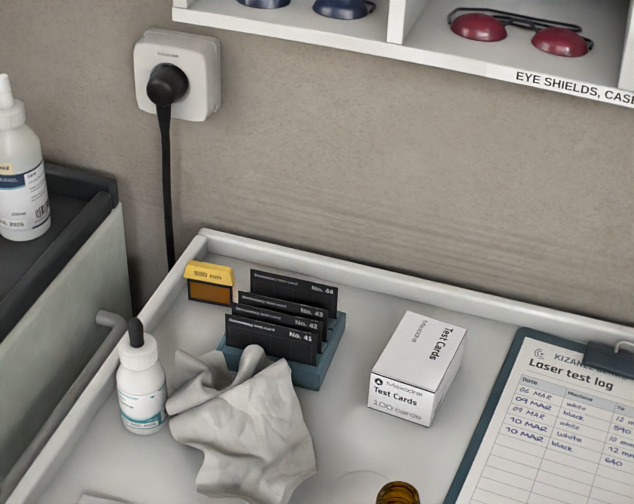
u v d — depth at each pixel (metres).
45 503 0.796
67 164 1.148
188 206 1.124
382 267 1.083
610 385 0.921
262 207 1.090
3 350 0.892
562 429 0.876
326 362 0.919
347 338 0.971
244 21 0.753
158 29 0.998
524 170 0.959
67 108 1.101
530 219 0.988
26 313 0.927
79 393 0.975
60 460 0.824
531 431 0.874
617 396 0.910
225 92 1.021
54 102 1.102
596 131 0.909
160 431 0.867
